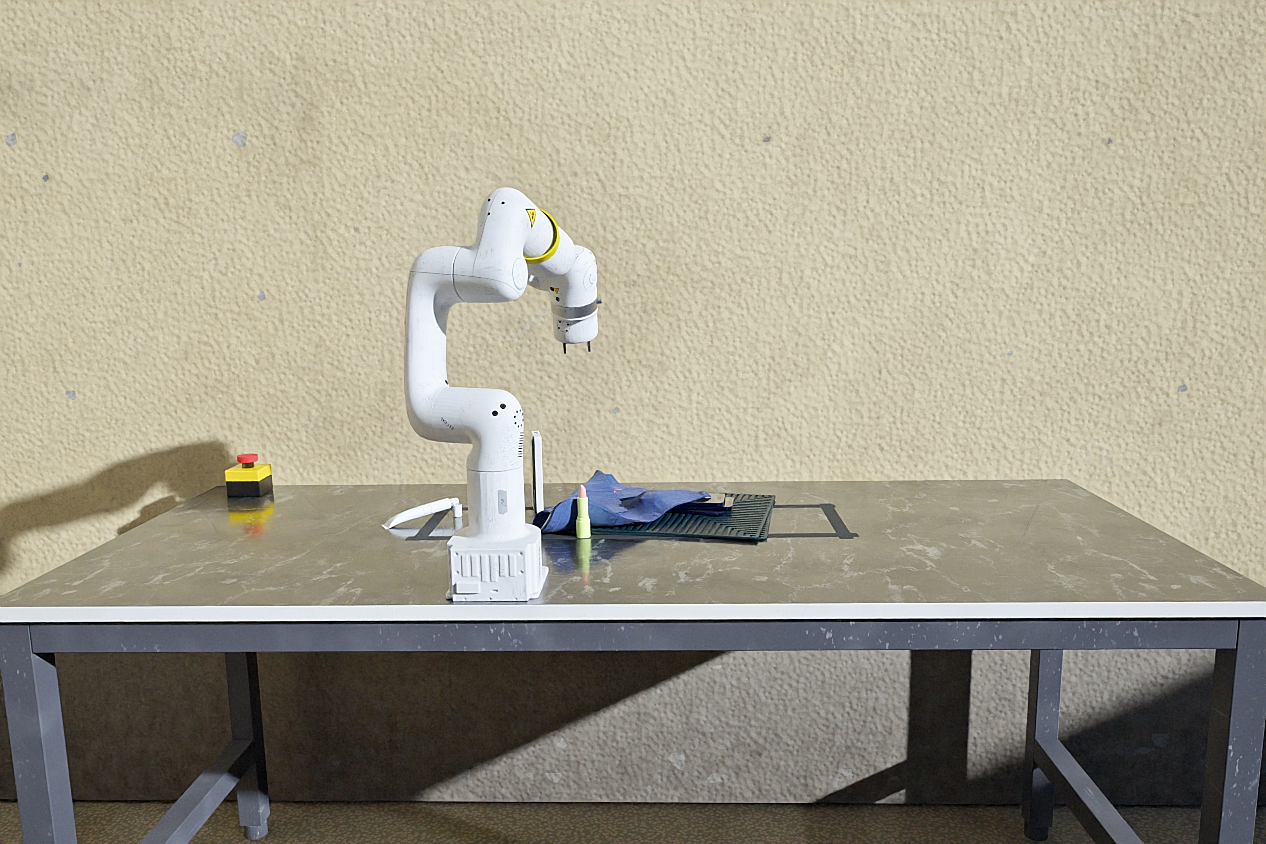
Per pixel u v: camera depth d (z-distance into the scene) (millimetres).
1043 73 1960
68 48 2011
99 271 2087
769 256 2038
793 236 2029
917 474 2106
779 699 2203
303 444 2137
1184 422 2069
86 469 2162
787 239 2031
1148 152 1979
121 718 2261
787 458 2109
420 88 2003
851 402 2084
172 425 2139
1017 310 2041
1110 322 2039
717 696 2206
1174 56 1947
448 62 1992
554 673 2209
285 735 2255
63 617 1353
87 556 1583
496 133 2013
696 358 2079
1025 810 2122
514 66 1990
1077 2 1936
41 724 1394
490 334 2084
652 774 2243
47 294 2099
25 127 2041
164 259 2078
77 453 2157
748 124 1995
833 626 1339
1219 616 1313
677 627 1345
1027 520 1720
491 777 2257
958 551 1546
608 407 2102
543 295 2066
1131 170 1986
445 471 2138
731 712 2212
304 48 1997
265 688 2237
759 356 2074
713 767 2236
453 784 2263
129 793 2293
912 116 1982
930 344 2058
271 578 1459
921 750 2213
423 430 1389
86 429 2147
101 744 2274
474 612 1338
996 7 1942
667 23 1966
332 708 2240
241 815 2141
